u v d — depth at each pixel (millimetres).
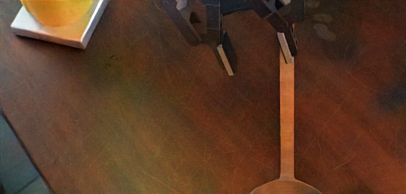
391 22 731
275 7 536
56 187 679
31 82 768
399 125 654
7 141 1640
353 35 729
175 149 681
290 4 526
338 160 643
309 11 760
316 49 726
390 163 631
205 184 652
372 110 669
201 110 704
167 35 775
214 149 673
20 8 845
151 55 761
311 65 715
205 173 659
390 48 710
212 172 658
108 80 750
